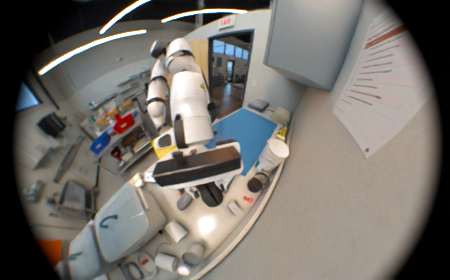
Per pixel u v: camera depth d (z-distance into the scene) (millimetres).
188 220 280
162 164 98
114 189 742
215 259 129
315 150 181
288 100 922
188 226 260
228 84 6114
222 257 136
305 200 116
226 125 734
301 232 66
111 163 1058
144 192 256
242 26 501
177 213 291
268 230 143
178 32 1547
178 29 1417
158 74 275
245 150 568
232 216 313
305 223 74
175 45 148
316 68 143
